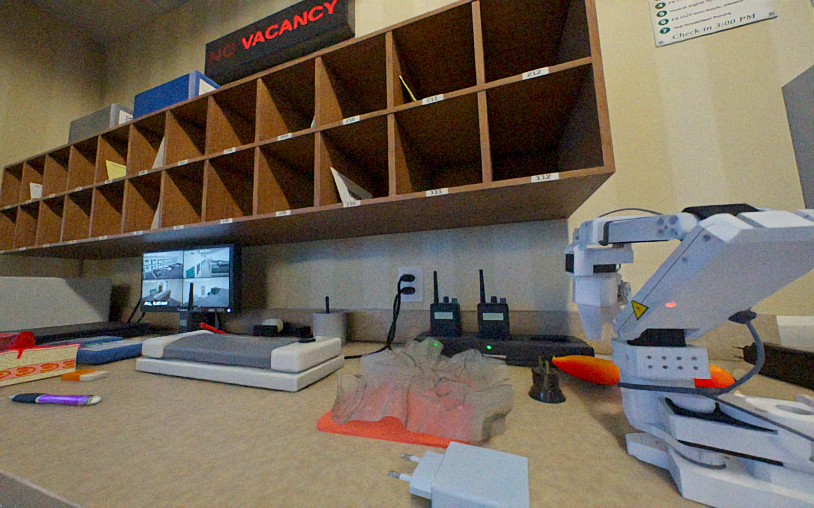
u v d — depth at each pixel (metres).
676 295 0.159
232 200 0.603
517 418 0.262
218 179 0.576
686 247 0.146
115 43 1.205
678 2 0.510
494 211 0.477
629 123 0.521
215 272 0.673
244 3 0.936
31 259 1.000
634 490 0.169
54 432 0.255
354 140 0.500
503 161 0.586
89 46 1.183
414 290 0.621
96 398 0.314
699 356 0.192
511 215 0.509
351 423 0.253
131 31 1.163
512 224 0.574
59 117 1.088
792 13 0.457
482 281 0.499
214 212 0.563
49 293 0.799
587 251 0.279
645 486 0.173
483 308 0.481
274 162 0.546
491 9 0.407
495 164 0.591
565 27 0.433
